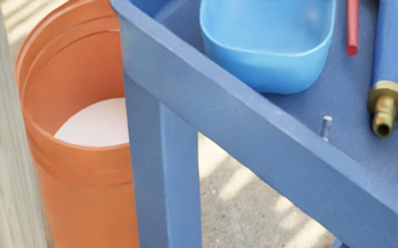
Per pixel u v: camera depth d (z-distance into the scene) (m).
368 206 0.510
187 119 0.610
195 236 0.768
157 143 0.671
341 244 1.267
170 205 0.710
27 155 0.329
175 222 0.728
